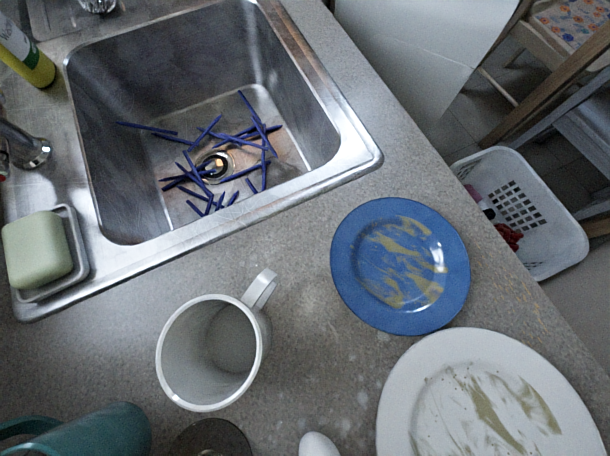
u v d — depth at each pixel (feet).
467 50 1.854
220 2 1.527
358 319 0.941
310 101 1.364
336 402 0.858
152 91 1.788
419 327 0.878
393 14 1.902
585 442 0.770
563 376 0.819
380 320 0.888
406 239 1.019
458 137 4.709
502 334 0.864
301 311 0.953
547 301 0.952
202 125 1.953
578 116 3.041
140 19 1.469
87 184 1.129
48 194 1.116
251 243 1.040
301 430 0.834
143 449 0.779
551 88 3.321
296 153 1.861
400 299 0.946
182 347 0.740
